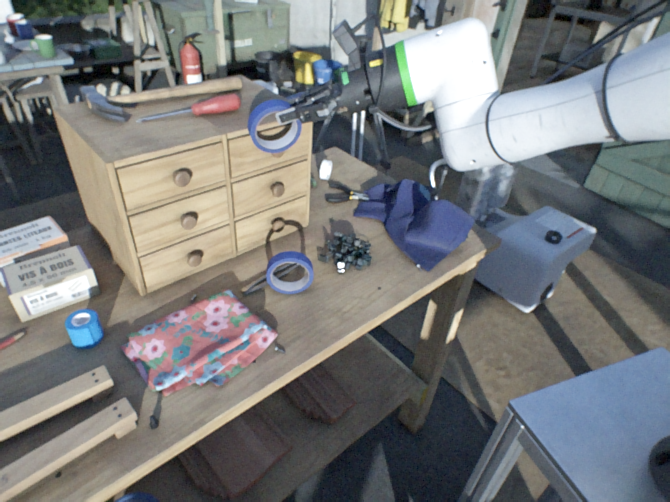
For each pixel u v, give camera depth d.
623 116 0.528
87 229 1.103
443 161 2.218
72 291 0.892
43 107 3.278
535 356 1.963
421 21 3.548
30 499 0.619
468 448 1.620
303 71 4.616
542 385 1.844
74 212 2.614
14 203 2.668
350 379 1.452
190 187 0.875
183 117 0.923
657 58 0.488
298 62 4.580
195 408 0.739
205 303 0.898
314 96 0.779
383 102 0.748
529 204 3.004
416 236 1.104
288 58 4.988
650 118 0.507
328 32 4.664
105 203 0.871
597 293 2.316
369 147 3.564
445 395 1.790
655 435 0.711
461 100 0.708
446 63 0.695
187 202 0.888
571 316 2.171
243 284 0.980
